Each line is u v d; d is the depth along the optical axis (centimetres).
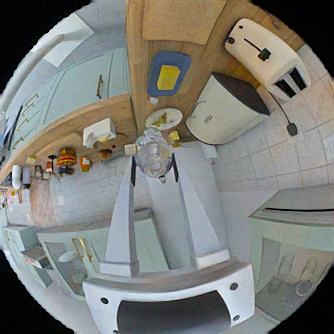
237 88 29.4
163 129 64.5
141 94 34.6
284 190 36.7
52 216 66.3
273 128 37.4
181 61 23.1
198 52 20.3
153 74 26.3
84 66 38.9
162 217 90.2
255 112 30.8
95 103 32.4
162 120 54.2
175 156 12.6
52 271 34.8
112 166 88.2
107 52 43.1
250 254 31.5
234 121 39.7
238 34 9.3
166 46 17.4
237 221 80.7
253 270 27.9
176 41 16.0
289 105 24.0
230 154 75.7
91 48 38.3
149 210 81.2
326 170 12.5
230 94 29.4
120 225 7.9
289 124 25.5
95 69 39.9
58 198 71.1
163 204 92.1
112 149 72.7
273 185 44.4
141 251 53.9
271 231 22.8
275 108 32.0
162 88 30.5
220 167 91.7
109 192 84.5
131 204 10.0
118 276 5.3
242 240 74.6
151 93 34.4
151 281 5.6
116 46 49.1
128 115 44.4
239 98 28.2
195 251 7.0
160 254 54.8
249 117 34.7
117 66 41.6
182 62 23.5
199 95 42.4
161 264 53.6
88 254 45.6
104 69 40.0
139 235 55.5
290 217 18.3
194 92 40.0
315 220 9.0
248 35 7.5
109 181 85.9
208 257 6.5
